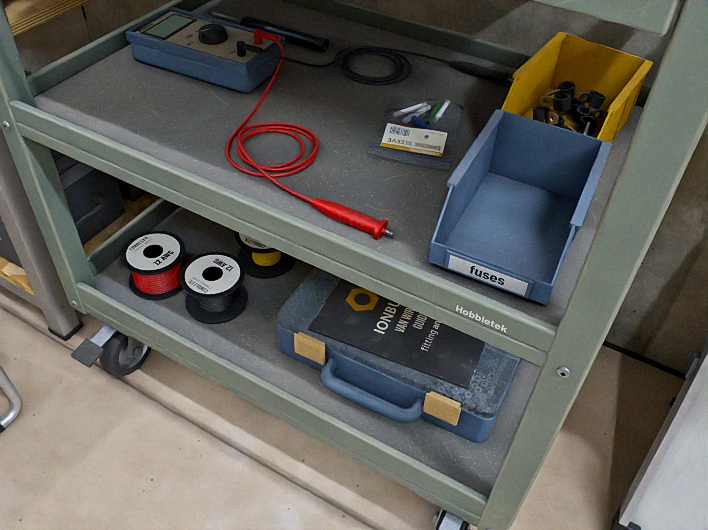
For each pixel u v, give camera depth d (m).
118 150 0.648
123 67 0.807
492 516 0.707
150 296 0.939
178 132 0.709
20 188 0.883
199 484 0.913
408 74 0.814
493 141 0.641
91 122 0.717
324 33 0.893
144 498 0.895
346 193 0.644
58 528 0.858
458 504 0.732
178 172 0.623
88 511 0.877
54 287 1.012
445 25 0.925
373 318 0.833
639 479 0.834
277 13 0.934
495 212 0.629
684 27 0.321
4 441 0.945
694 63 0.328
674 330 1.040
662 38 0.786
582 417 1.016
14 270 1.057
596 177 0.554
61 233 0.846
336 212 0.606
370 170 0.673
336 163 0.679
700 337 1.022
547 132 0.616
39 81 0.752
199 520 0.876
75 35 1.361
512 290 0.537
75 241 0.874
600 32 0.821
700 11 0.312
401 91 0.789
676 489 0.819
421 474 0.733
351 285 0.873
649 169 0.376
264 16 0.925
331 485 0.921
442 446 0.789
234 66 0.743
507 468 0.636
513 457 0.619
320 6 0.940
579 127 0.732
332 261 0.582
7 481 0.901
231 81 0.759
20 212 0.899
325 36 0.887
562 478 0.941
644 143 0.368
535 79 0.736
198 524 0.872
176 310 0.926
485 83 0.812
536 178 0.653
